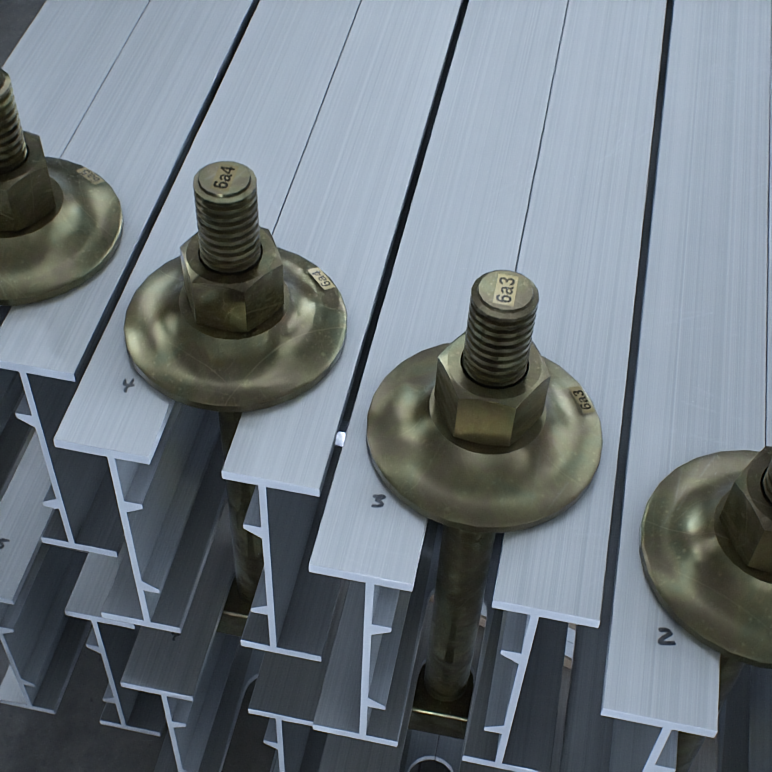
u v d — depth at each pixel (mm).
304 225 866
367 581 696
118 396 765
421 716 991
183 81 963
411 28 1017
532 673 879
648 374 791
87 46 987
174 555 929
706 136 943
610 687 654
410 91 965
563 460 730
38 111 934
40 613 1159
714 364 798
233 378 762
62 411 860
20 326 798
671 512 712
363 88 965
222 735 1169
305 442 748
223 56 985
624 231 874
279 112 943
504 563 699
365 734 845
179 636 1008
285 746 1025
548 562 701
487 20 1028
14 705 1188
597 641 897
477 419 702
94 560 1049
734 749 849
